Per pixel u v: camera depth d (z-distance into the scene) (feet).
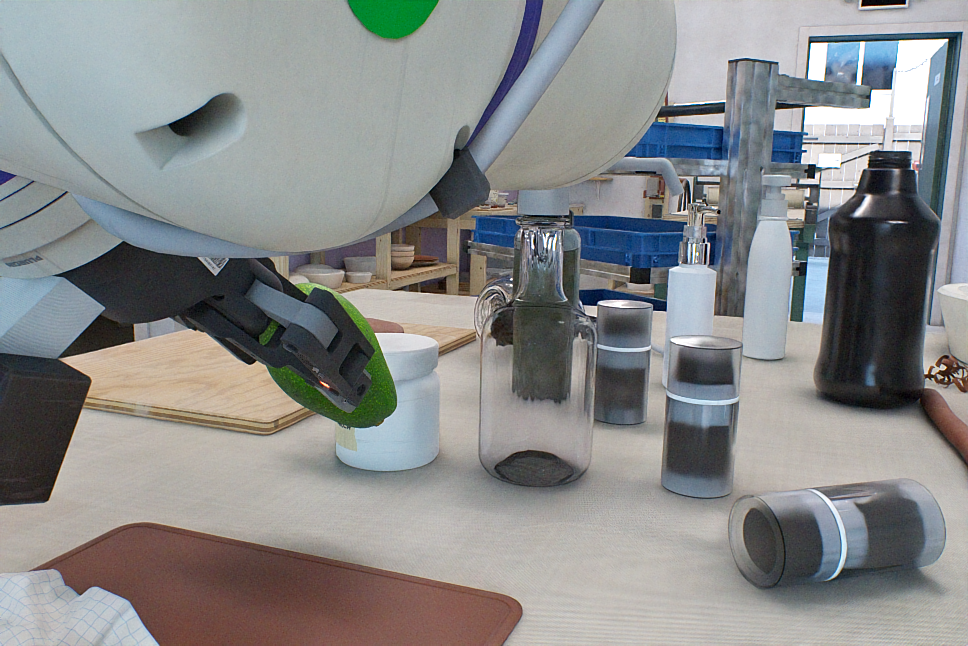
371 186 0.435
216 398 2.286
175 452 1.960
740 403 2.525
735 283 4.867
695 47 21.569
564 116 0.766
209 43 0.321
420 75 0.446
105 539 1.475
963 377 2.865
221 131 0.352
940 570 1.452
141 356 2.775
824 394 2.580
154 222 0.486
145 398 2.268
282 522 1.583
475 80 0.496
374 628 1.208
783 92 4.825
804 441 2.165
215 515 1.608
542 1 0.639
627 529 1.591
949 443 2.179
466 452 2.012
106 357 2.748
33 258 0.856
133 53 0.307
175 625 1.202
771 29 20.884
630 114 0.895
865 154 35.942
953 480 1.903
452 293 16.182
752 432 2.233
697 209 2.574
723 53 21.354
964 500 1.782
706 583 1.384
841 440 2.182
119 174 0.361
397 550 1.477
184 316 1.247
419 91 0.450
